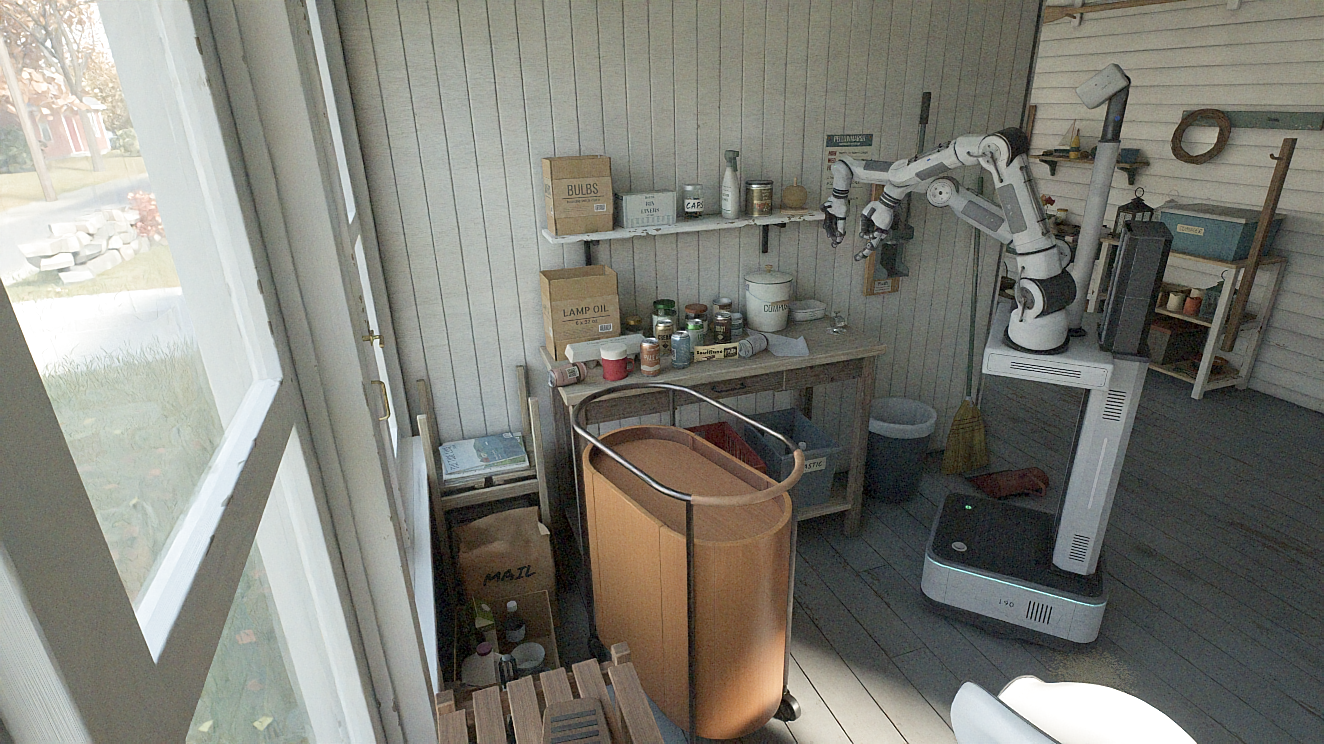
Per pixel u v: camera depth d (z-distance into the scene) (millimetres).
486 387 2597
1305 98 3673
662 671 1857
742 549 1610
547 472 2811
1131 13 4469
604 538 1957
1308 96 3661
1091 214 1948
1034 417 3852
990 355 1988
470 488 2723
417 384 2464
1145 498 3081
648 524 1717
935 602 2367
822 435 2820
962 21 2723
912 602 2498
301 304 896
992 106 2908
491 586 2268
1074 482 2124
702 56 2435
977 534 2432
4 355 275
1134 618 2397
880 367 3203
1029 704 1416
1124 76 1797
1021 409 3949
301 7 1381
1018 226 1836
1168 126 4364
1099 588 2160
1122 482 3208
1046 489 3168
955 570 2293
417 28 2118
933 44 2717
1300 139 3721
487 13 2169
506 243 2435
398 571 1093
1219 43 4016
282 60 810
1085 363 1878
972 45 2776
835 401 3184
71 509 305
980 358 3395
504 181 2360
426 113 2207
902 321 3151
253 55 799
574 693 1218
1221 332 3866
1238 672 2169
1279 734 1961
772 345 2537
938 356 3299
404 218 2295
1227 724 1995
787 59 2542
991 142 1810
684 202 2497
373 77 2125
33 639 272
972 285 3121
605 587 2037
